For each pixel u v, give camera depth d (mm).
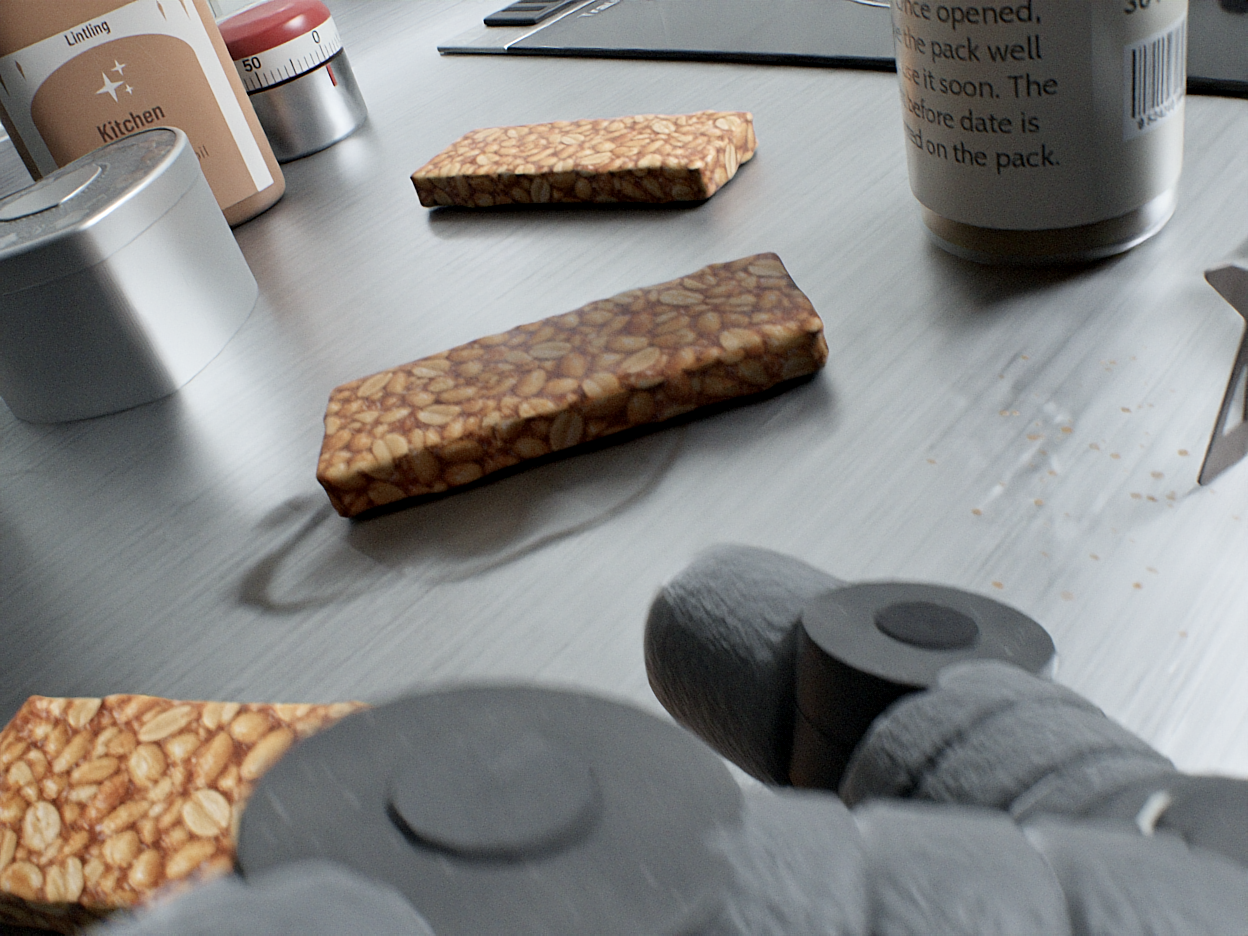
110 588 254
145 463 298
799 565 117
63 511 289
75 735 193
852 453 222
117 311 309
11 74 371
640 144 347
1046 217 244
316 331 335
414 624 216
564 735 54
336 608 226
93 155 359
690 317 251
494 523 233
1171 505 187
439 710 56
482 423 240
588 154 351
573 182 349
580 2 561
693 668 114
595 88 452
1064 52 220
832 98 377
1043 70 223
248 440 292
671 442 241
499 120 452
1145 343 225
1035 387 223
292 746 52
